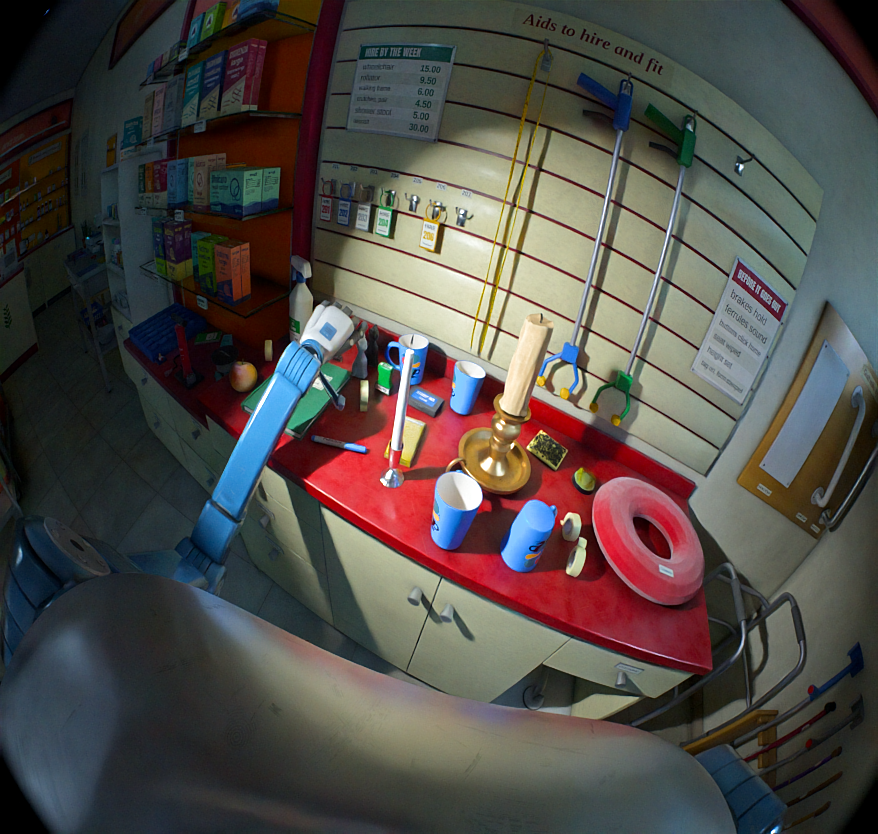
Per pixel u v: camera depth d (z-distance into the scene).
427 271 0.920
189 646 0.063
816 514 0.670
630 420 0.885
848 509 0.561
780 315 0.546
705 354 0.704
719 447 0.790
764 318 0.578
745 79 0.328
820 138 0.252
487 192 0.758
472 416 0.957
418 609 0.777
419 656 0.942
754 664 0.837
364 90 0.705
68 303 2.243
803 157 0.326
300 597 1.125
